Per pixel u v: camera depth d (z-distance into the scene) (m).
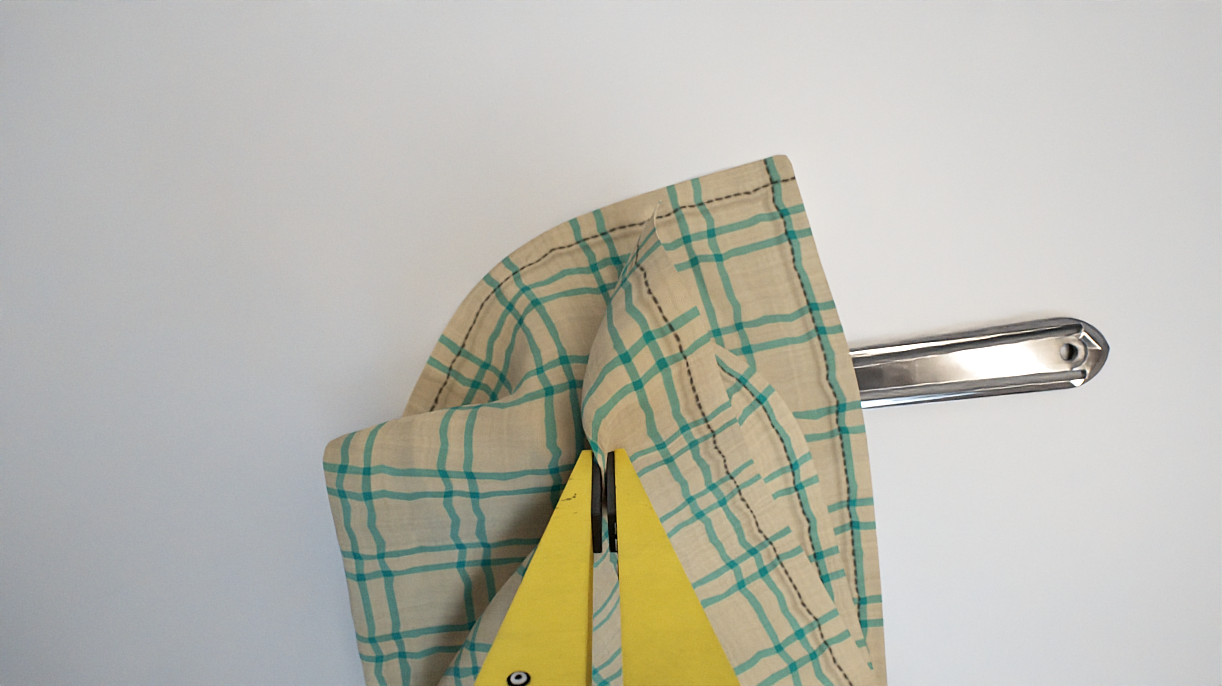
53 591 0.274
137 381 0.267
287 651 0.269
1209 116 0.237
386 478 0.228
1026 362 0.241
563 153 0.252
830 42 0.244
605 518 0.195
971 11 0.240
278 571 0.267
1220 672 0.246
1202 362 0.241
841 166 0.246
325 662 0.268
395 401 0.261
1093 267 0.242
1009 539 0.249
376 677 0.256
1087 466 0.245
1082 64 0.239
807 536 0.250
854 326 0.248
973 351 0.242
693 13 0.246
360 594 0.246
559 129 0.252
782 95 0.246
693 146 0.249
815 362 0.244
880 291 0.247
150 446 0.268
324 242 0.259
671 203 0.249
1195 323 0.241
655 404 0.200
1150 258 0.240
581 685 0.119
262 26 0.257
